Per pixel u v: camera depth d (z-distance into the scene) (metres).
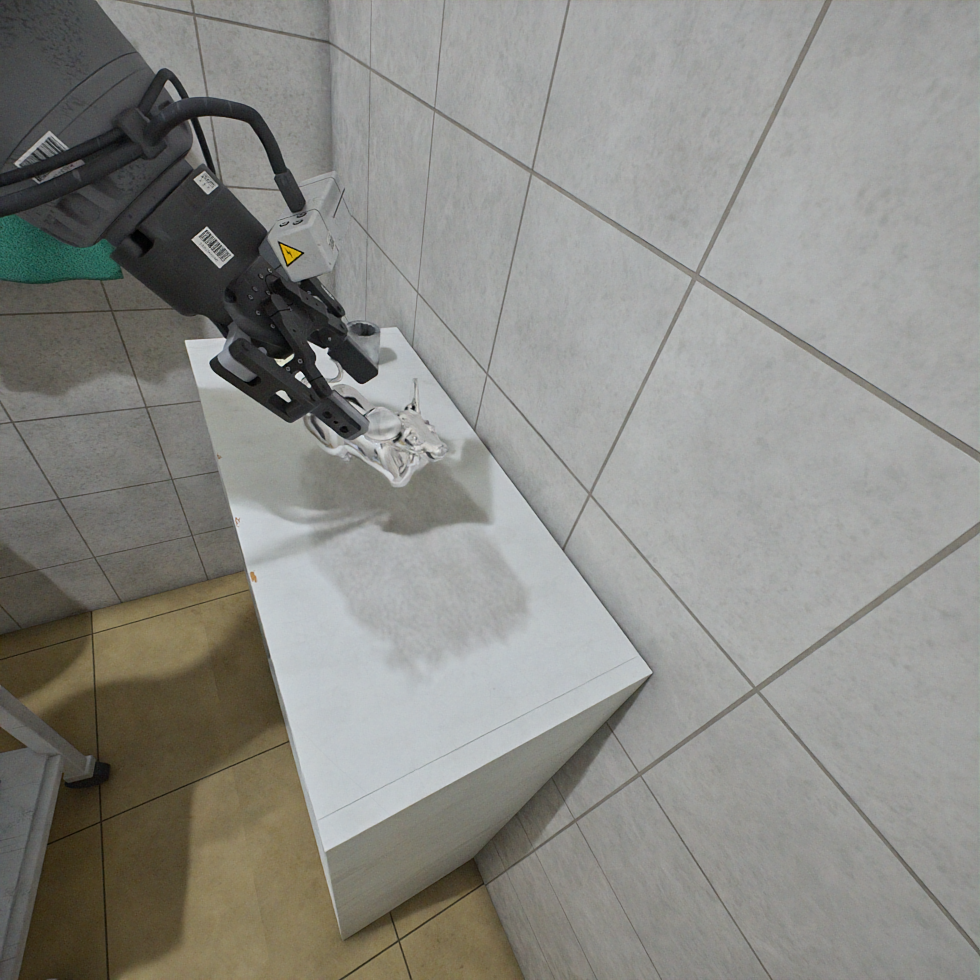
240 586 1.404
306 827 1.051
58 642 1.206
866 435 0.252
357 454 0.415
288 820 1.053
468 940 0.977
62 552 1.115
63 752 0.898
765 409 0.294
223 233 0.274
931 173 0.209
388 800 0.323
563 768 0.619
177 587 1.360
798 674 0.314
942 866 0.266
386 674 0.381
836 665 0.292
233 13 0.668
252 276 0.314
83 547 1.132
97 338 0.857
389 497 0.509
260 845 1.015
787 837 0.350
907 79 0.209
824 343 0.259
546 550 0.502
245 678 1.235
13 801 0.819
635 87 0.320
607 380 0.401
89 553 1.151
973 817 0.249
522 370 0.500
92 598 1.247
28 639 1.197
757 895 0.387
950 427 0.223
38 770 0.854
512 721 0.375
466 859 1.003
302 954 0.918
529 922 0.857
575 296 0.411
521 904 0.872
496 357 0.537
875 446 0.249
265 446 0.524
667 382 0.351
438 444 0.395
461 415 0.632
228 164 0.777
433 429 0.398
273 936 0.927
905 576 0.251
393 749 0.345
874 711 0.279
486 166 0.475
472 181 0.500
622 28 0.318
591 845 0.602
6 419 0.877
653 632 0.422
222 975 0.879
